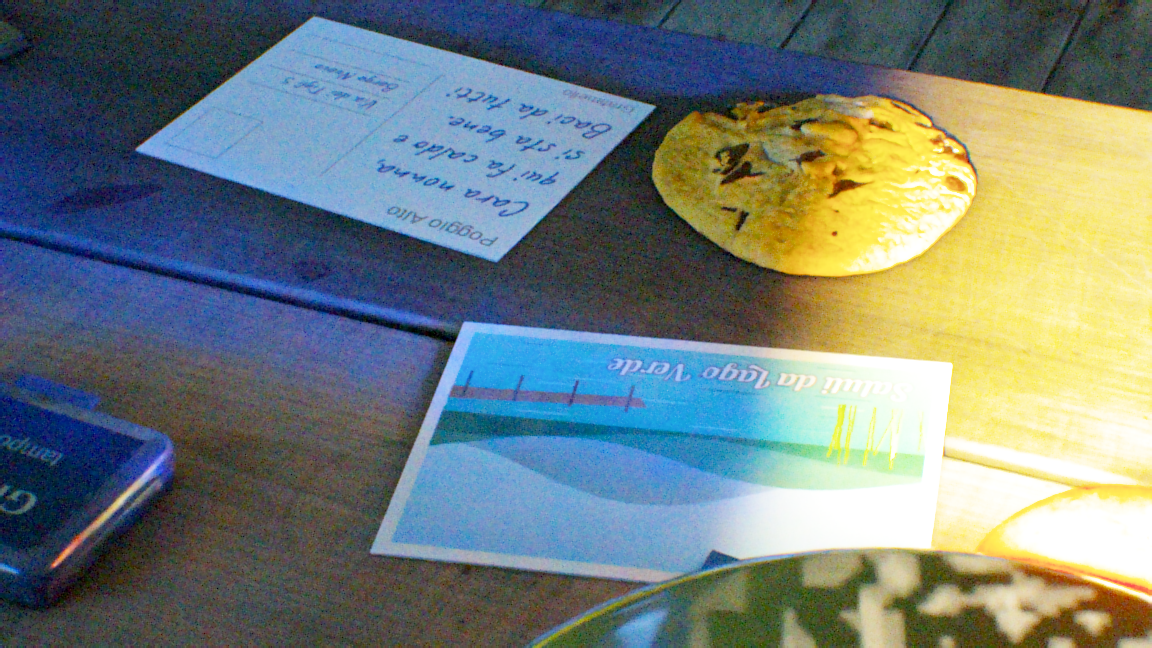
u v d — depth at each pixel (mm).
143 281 712
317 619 585
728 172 731
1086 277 692
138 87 811
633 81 799
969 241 710
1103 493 502
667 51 815
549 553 599
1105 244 705
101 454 618
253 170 760
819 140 745
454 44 827
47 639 583
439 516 613
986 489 614
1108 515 491
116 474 611
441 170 755
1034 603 429
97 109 800
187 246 727
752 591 436
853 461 624
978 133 761
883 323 677
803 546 597
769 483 618
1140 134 756
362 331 686
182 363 677
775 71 801
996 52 2311
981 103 777
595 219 729
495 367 666
